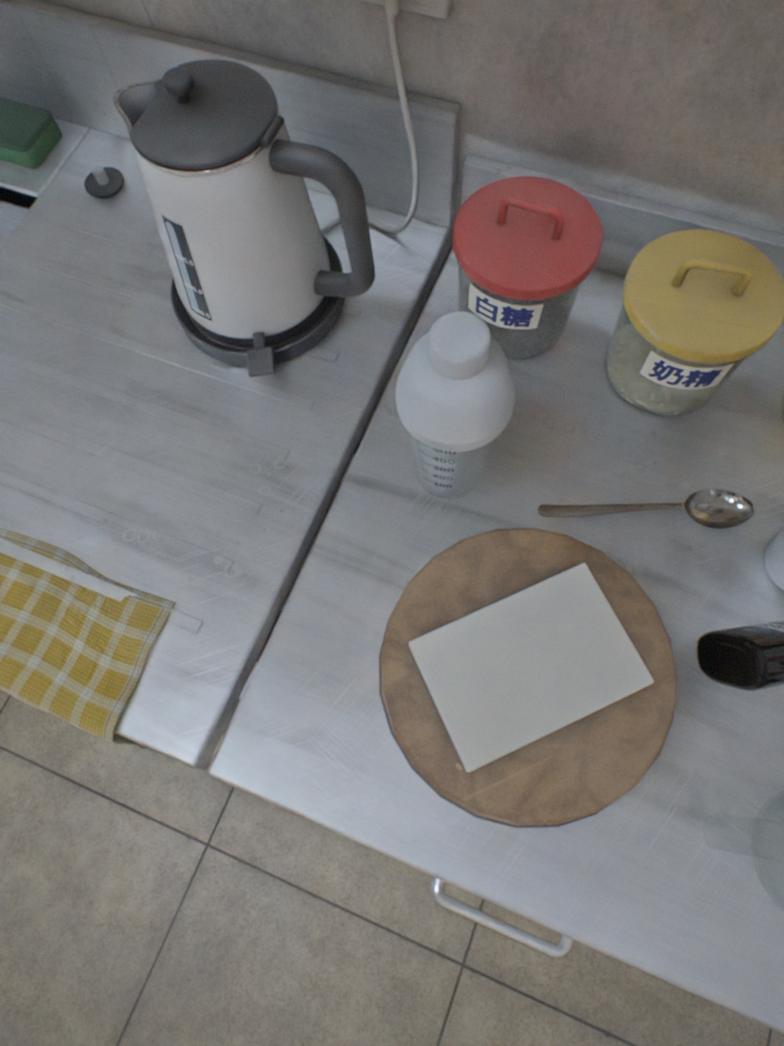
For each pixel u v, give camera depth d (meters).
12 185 0.811
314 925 1.215
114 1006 1.181
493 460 0.655
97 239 0.775
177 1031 1.164
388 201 0.761
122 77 0.748
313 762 0.559
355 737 0.565
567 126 0.617
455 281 0.735
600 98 0.583
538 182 0.629
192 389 0.697
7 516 0.651
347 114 0.679
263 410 0.684
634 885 0.518
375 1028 1.156
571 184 0.661
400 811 0.543
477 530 0.629
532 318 0.628
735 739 0.554
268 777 0.556
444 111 0.635
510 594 0.528
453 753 0.487
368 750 0.561
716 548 0.614
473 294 0.630
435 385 0.481
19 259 0.768
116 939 1.218
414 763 0.495
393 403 0.682
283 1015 1.167
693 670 0.575
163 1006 1.178
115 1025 1.171
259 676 0.587
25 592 0.621
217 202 0.542
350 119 0.683
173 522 0.643
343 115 0.682
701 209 0.639
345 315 0.724
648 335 0.572
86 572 0.626
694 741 0.555
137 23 0.695
